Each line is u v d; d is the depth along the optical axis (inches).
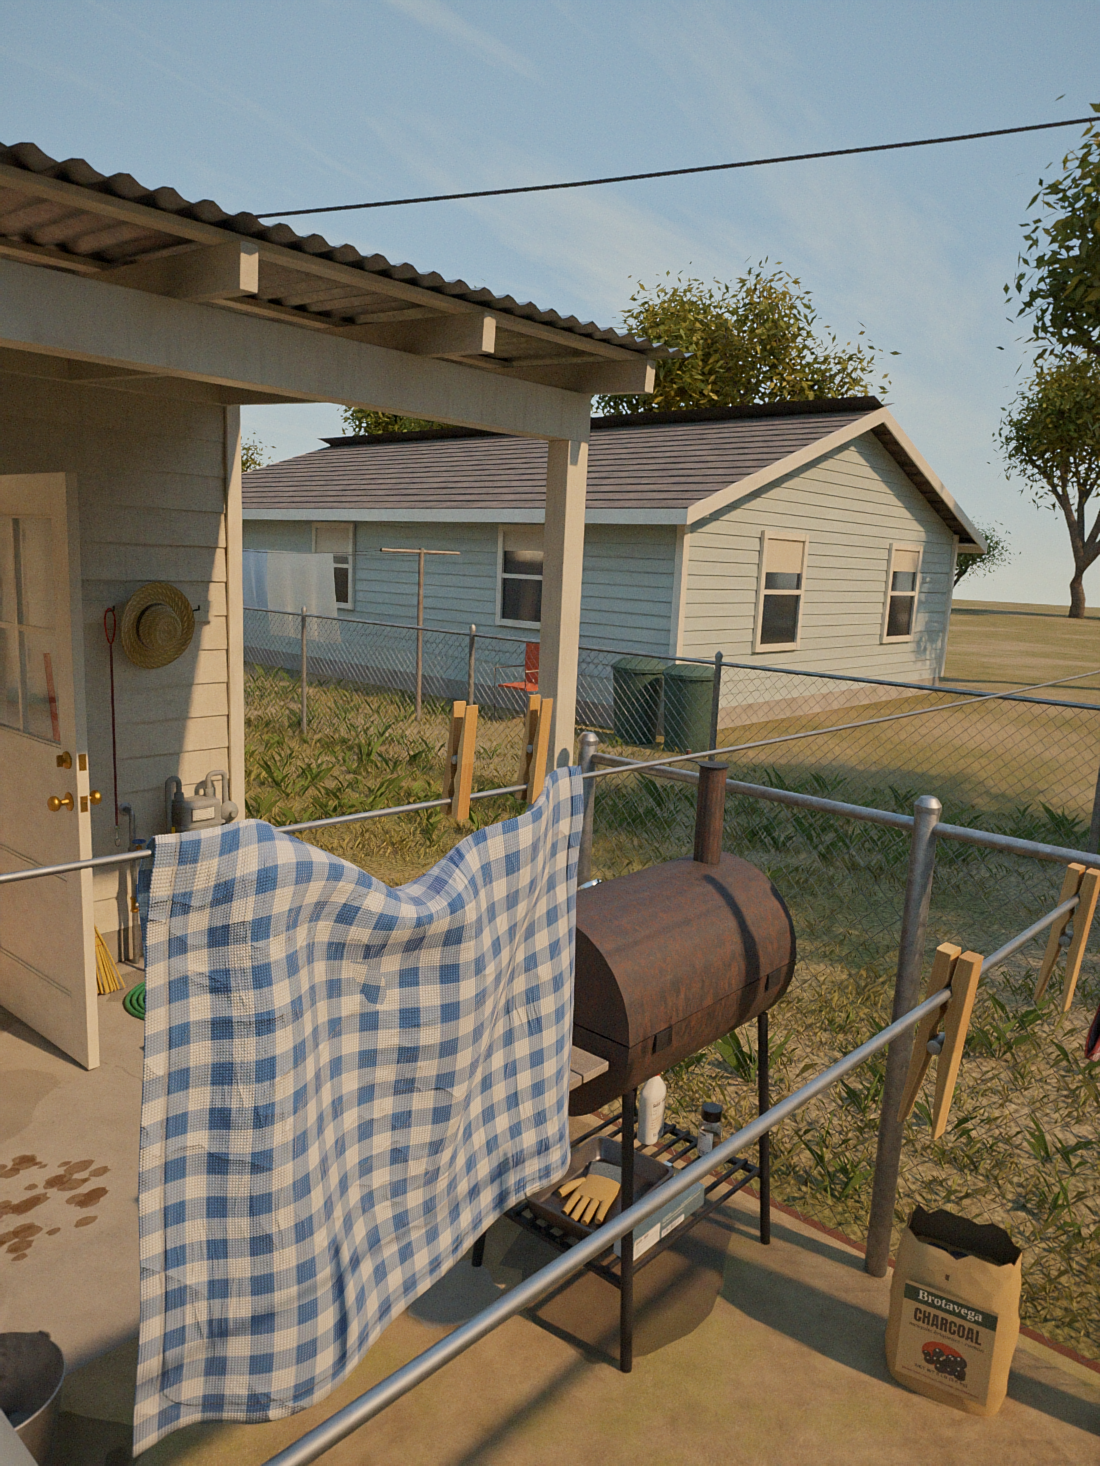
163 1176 20.89
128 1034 148.10
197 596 174.18
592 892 94.32
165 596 166.17
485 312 93.21
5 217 79.61
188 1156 21.20
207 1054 21.07
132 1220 107.57
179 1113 20.96
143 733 170.71
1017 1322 86.46
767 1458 82.07
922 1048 15.20
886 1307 99.57
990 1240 90.37
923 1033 15.17
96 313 76.85
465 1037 24.92
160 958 20.17
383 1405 7.02
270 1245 21.58
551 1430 83.82
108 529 161.09
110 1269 100.20
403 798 292.66
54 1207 109.11
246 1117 21.07
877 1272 103.64
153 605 163.99
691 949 91.92
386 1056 24.29
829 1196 118.51
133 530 164.10
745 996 97.81
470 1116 27.58
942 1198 118.54
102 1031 148.65
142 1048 144.18
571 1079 80.44
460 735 25.23
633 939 88.05
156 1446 80.72
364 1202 24.60
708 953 93.30
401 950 23.84
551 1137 29.82
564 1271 8.44
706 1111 107.43
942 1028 160.07
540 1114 29.41
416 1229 25.94
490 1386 87.99
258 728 405.10
